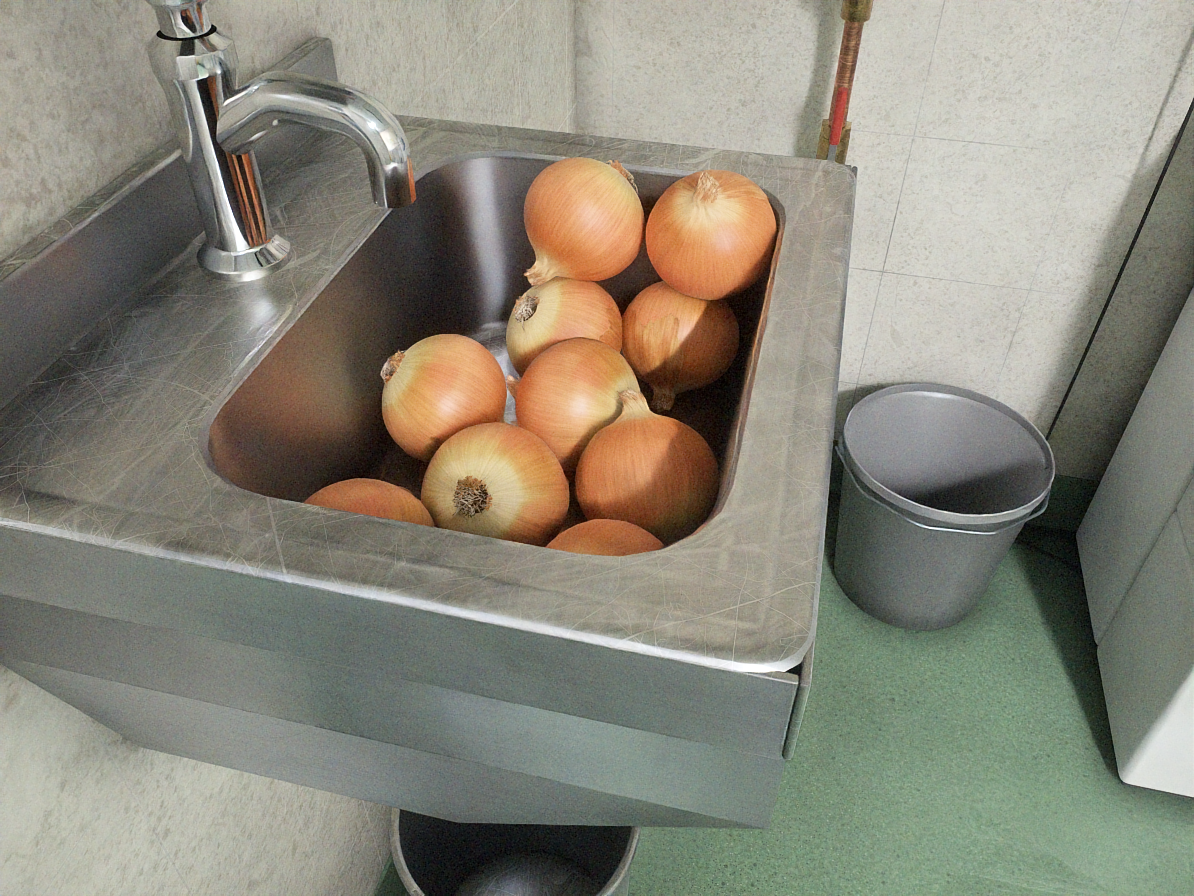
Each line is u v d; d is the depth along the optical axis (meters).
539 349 0.580
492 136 0.631
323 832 0.869
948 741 1.289
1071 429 1.478
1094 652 1.400
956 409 1.441
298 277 0.497
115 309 0.471
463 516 0.468
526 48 1.077
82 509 0.367
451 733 0.388
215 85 0.438
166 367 0.438
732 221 0.533
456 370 0.528
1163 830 1.197
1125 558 1.324
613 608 0.333
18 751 0.475
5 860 0.479
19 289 0.412
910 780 1.245
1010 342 1.409
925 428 1.474
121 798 0.564
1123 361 1.386
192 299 0.481
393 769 0.452
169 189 0.497
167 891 0.629
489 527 0.467
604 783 0.385
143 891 0.602
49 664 0.432
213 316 0.469
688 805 0.381
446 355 0.532
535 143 0.623
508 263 0.655
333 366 0.511
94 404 0.417
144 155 0.495
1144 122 1.178
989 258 1.335
